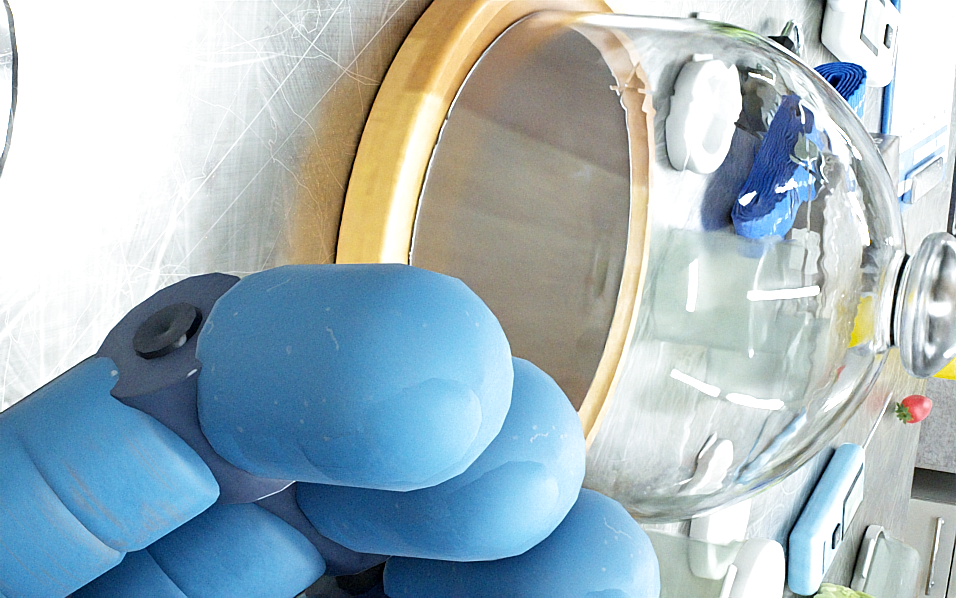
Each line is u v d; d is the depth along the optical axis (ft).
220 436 0.310
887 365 3.634
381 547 0.348
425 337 0.291
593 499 0.362
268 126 1.225
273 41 1.213
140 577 0.351
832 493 3.091
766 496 2.798
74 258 1.042
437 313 0.295
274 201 1.249
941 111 3.701
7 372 0.998
